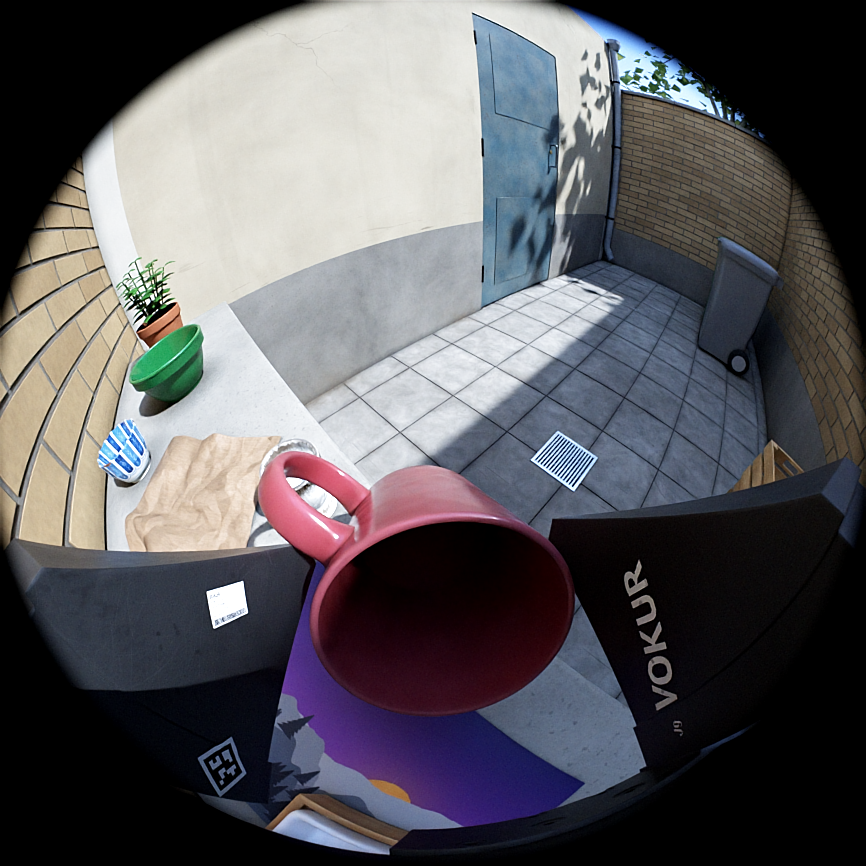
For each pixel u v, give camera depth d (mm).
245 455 277
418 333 1618
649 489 935
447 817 67
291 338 1120
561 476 1012
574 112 1206
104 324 402
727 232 1433
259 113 467
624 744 87
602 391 1300
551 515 918
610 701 117
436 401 1309
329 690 140
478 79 763
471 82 762
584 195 1919
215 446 282
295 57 344
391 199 1032
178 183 463
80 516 167
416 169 998
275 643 57
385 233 1124
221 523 227
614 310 1897
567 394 1296
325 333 1223
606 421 1172
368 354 1460
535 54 694
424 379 1414
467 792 84
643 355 1501
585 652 607
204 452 275
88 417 265
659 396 1259
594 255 2665
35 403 123
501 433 1166
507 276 1870
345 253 1064
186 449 284
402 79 626
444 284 1536
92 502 205
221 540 215
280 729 113
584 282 2267
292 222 839
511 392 1321
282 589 70
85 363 284
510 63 722
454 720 126
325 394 1392
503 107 960
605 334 1654
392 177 963
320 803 60
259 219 750
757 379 1346
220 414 331
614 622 53
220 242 703
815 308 514
